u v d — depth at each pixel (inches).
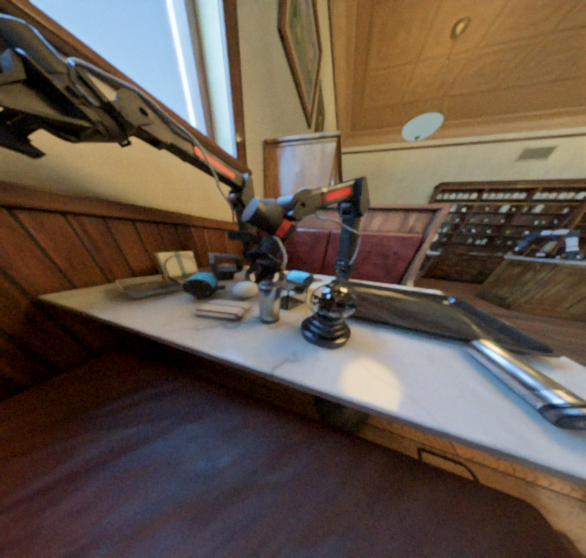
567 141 94.30
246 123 30.22
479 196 112.48
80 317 16.17
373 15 55.86
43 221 12.84
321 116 67.65
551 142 96.14
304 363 7.92
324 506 8.35
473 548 7.47
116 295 14.23
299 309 13.97
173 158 20.38
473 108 89.91
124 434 10.69
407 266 34.28
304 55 41.61
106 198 15.83
